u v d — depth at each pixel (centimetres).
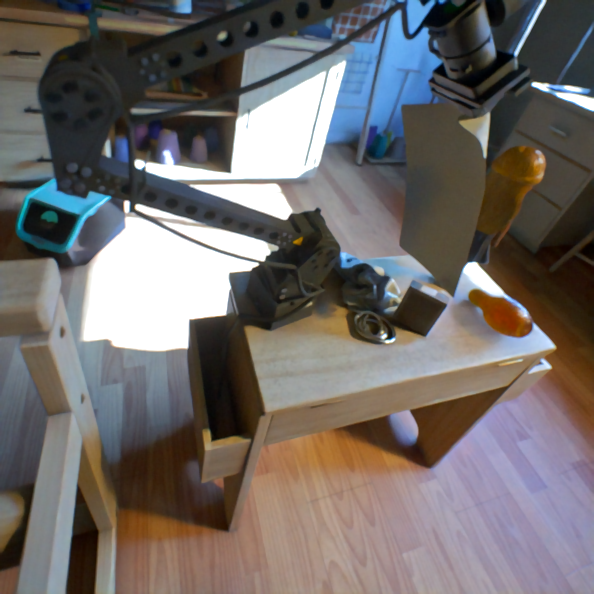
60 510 38.4
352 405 60.9
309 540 86.2
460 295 77.3
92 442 57.4
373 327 66.9
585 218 185.5
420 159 67.4
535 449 111.6
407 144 68.5
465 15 40.5
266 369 57.1
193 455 96.5
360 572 83.1
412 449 106.1
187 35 33.8
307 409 56.8
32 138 157.5
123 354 115.8
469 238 55.2
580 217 183.6
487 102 44.8
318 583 80.6
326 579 81.3
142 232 162.5
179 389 109.7
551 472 106.9
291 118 185.5
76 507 79.9
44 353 38.0
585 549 93.1
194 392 68.2
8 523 37.3
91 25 133.6
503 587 84.8
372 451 104.0
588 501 102.2
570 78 224.9
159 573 78.1
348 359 60.7
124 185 44.6
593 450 114.2
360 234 186.1
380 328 65.5
